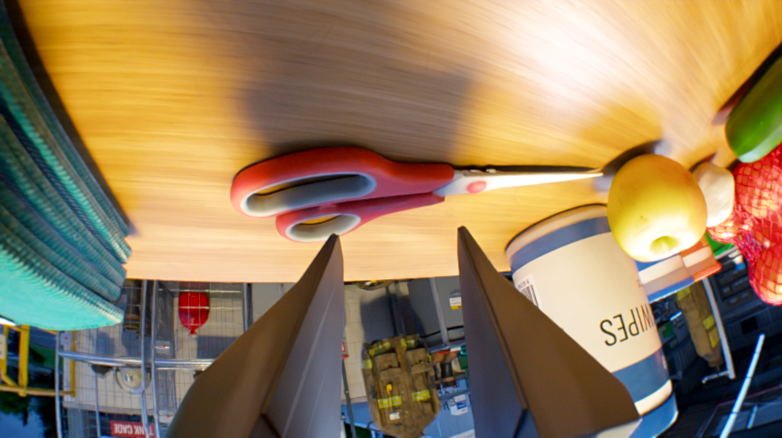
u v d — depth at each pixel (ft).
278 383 0.200
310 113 0.389
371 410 7.687
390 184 0.496
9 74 0.165
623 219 0.576
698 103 0.478
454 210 0.701
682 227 0.490
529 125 0.481
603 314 0.685
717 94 0.455
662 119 0.513
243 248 0.689
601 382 0.168
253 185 0.432
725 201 0.650
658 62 0.378
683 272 0.930
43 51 0.204
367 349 8.281
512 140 0.509
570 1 0.290
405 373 8.367
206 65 0.294
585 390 0.166
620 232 0.595
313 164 0.429
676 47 0.350
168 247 0.625
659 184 0.520
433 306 9.812
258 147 0.423
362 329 10.779
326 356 0.302
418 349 8.672
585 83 0.410
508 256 0.970
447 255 0.966
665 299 16.794
